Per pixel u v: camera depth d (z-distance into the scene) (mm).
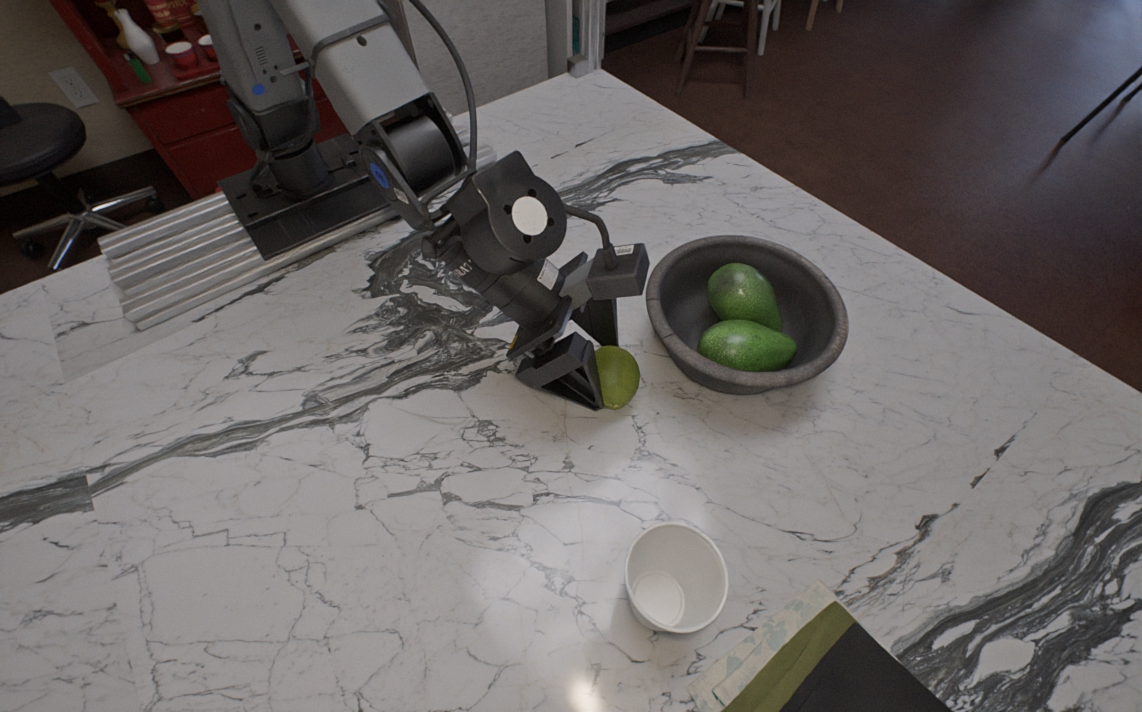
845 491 475
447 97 1887
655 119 842
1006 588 426
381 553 445
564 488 478
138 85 1427
